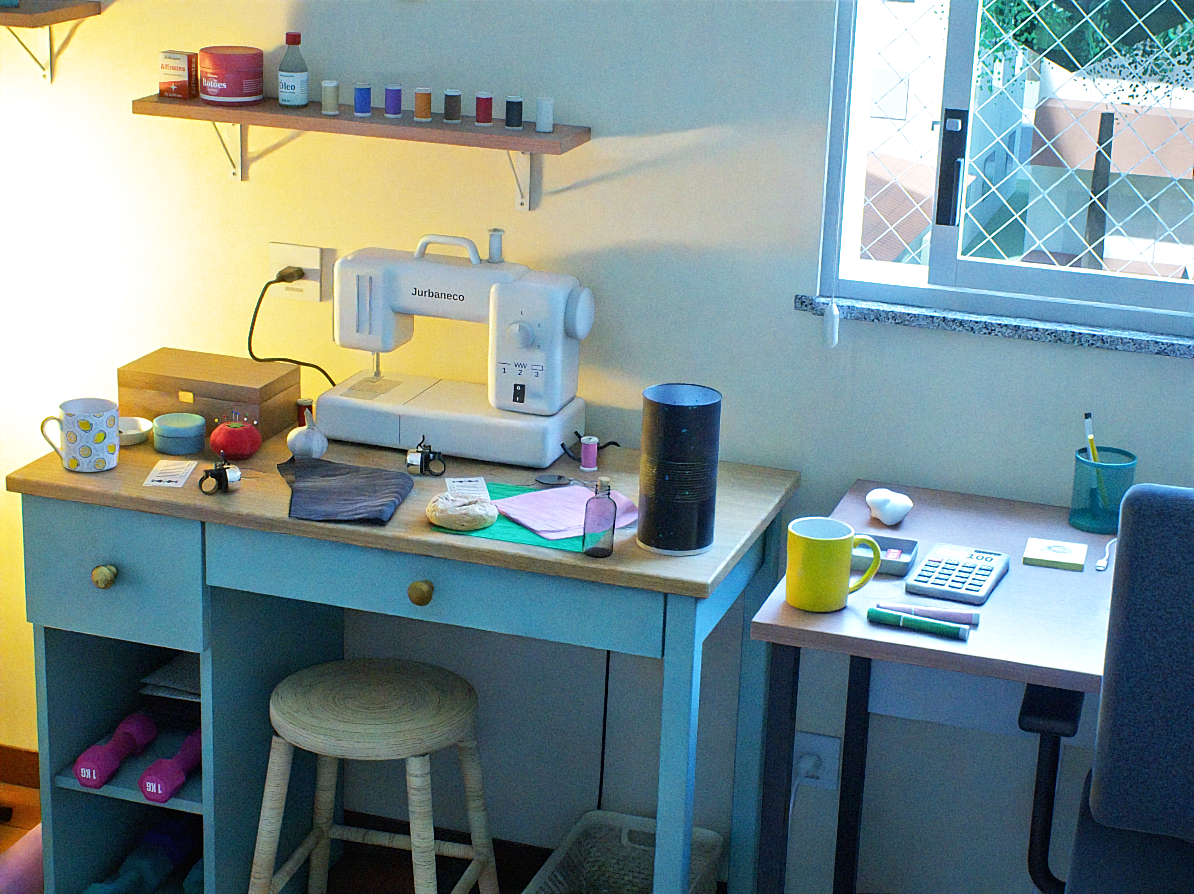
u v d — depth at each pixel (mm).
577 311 3206
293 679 3271
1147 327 3108
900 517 3065
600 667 3505
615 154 3268
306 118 3264
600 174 3283
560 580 2946
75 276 3609
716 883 3425
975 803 3369
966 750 3350
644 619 2924
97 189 3553
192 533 3103
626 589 2920
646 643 2932
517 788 3612
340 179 3416
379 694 3232
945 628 2708
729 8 3156
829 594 2761
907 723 3368
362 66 3354
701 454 2907
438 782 3655
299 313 3501
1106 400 3140
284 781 3169
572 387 3292
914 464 3254
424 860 3132
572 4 3226
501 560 2941
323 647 3538
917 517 3117
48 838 3353
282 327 3517
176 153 3492
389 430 3296
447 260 3281
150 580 3146
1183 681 2476
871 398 3247
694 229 3261
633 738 3521
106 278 3592
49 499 3162
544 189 3317
